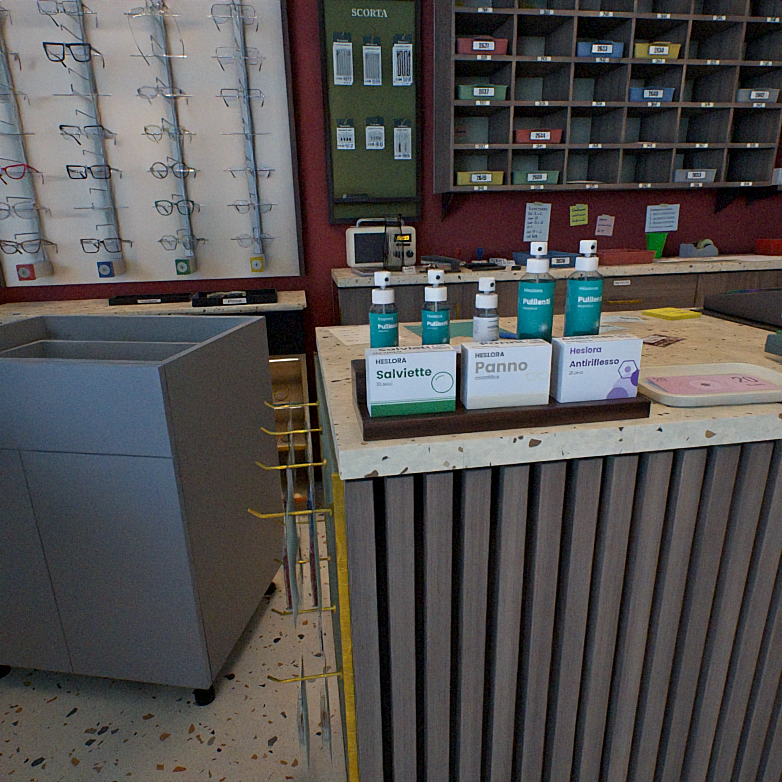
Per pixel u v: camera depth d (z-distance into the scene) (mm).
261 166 2062
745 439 598
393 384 544
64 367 1083
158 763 1227
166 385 1085
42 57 1855
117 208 2026
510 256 2337
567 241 2358
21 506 1207
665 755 737
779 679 744
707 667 703
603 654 663
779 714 749
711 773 770
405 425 544
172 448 1108
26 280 1883
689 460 599
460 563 606
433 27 2034
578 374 573
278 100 2007
